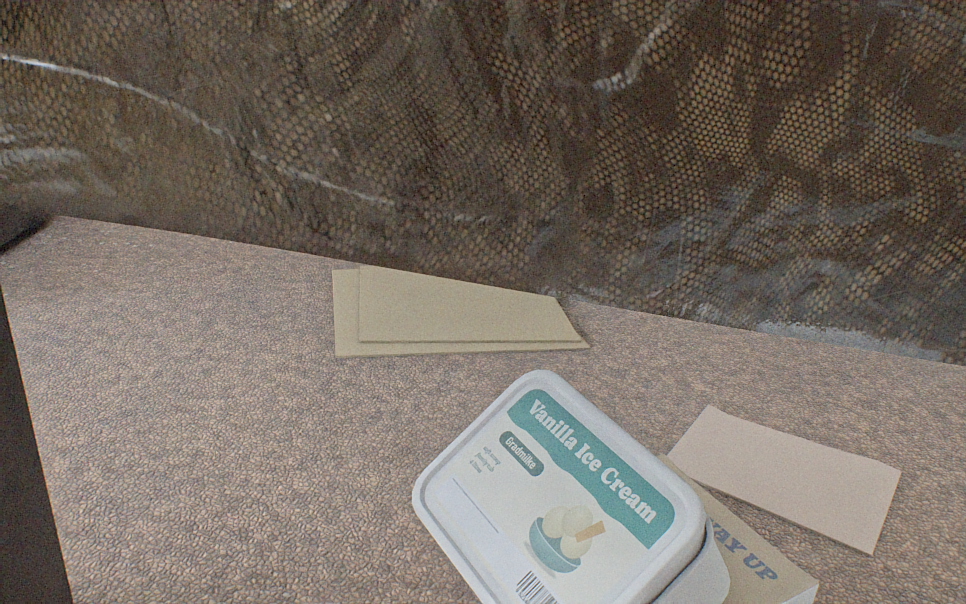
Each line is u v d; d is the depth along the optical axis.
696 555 0.672
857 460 1.097
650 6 0.410
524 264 0.487
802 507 1.005
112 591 0.828
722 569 0.724
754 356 1.333
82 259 1.476
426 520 0.768
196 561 0.870
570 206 0.466
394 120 0.449
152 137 0.470
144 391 1.134
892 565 0.935
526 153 0.453
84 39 0.446
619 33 0.417
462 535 0.742
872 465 1.089
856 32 0.411
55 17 0.441
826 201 0.455
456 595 0.853
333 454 1.042
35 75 0.459
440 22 0.420
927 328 0.490
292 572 0.866
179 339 1.259
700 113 0.435
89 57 0.451
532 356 1.286
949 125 0.431
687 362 1.302
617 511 0.682
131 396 1.122
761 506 1.002
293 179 0.474
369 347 1.267
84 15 0.438
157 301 1.359
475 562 0.720
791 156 0.443
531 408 0.790
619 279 0.487
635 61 0.424
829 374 1.299
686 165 0.450
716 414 1.170
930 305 0.482
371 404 1.143
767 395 1.233
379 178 0.468
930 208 0.453
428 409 1.142
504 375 1.232
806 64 0.420
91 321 1.289
